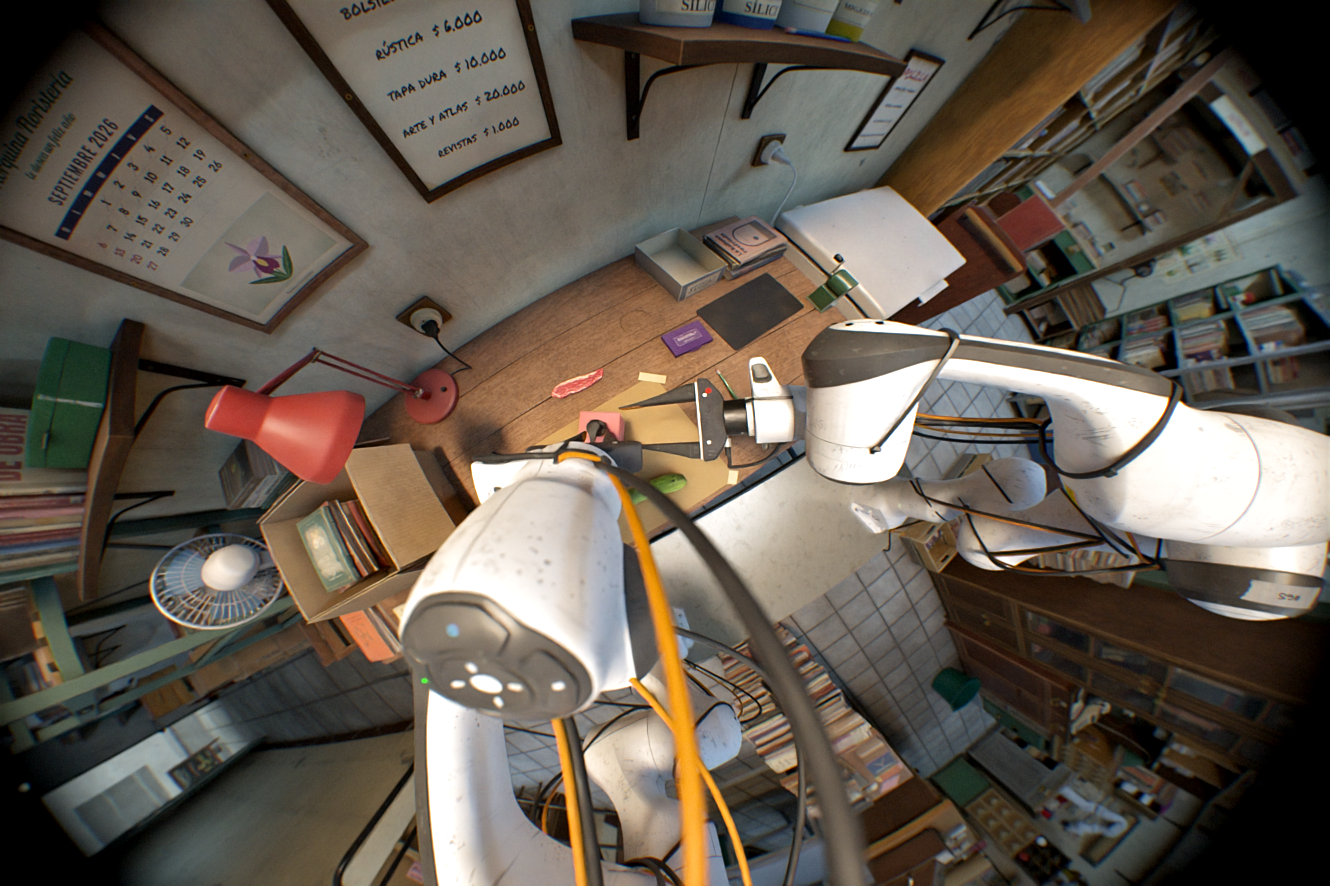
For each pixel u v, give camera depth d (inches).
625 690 49.29
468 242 14.25
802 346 23.73
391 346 17.94
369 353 16.91
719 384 23.26
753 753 46.34
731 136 14.23
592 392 23.13
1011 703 28.98
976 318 60.30
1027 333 60.64
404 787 21.96
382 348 17.44
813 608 51.60
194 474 10.46
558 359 23.41
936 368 4.88
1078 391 2.72
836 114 13.56
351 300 12.30
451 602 2.33
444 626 2.12
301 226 6.76
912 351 5.04
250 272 6.48
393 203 9.06
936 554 48.65
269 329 9.24
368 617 18.60
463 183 10.00
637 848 3.83
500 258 17.10
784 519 23.80
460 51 4.03
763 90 9.78
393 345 18.00
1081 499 3.22
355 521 17.11
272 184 4.48
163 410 6.45
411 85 4.46
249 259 6.03
